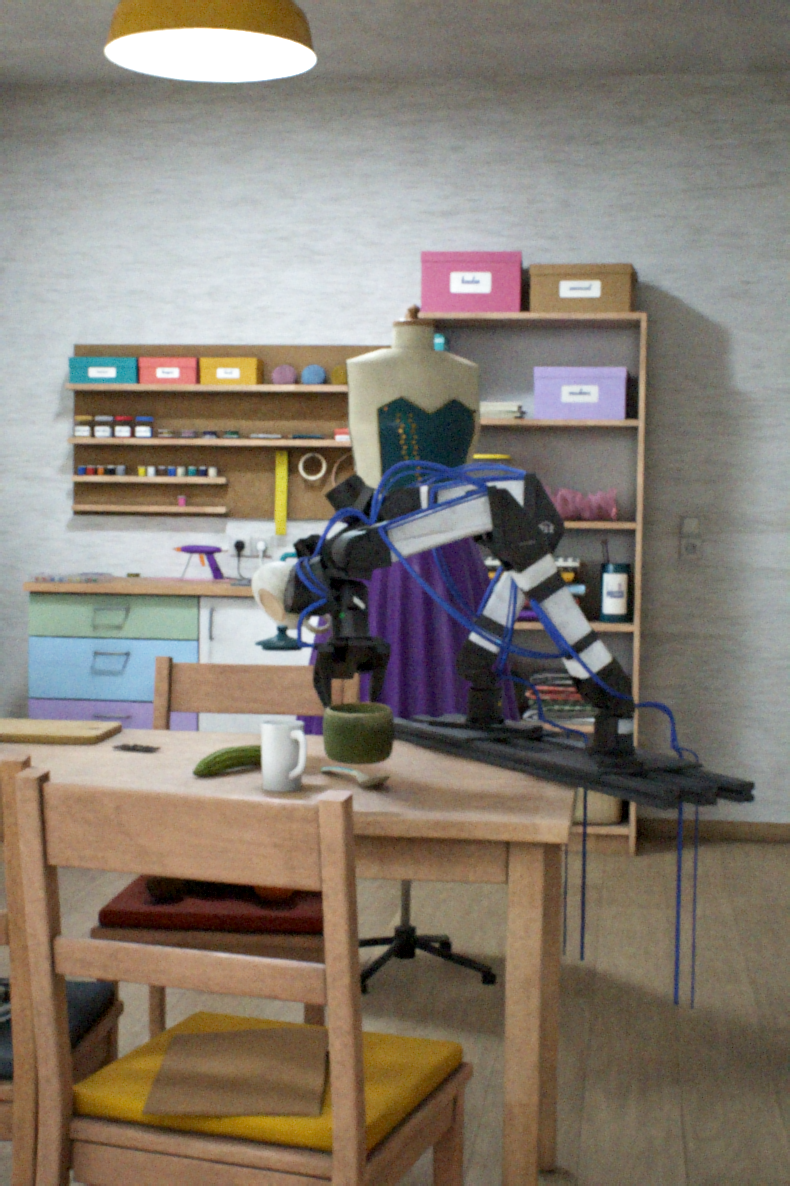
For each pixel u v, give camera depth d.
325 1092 2.199
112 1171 2.148
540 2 5.291
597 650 2.727
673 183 6.178
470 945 4.747
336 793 1.965
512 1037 2.467
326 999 1.999
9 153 6.491
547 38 5.704
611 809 6.019
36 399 6.524
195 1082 2.214
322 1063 2.265
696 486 6.220
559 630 2.713
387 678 4.253
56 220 6.480
